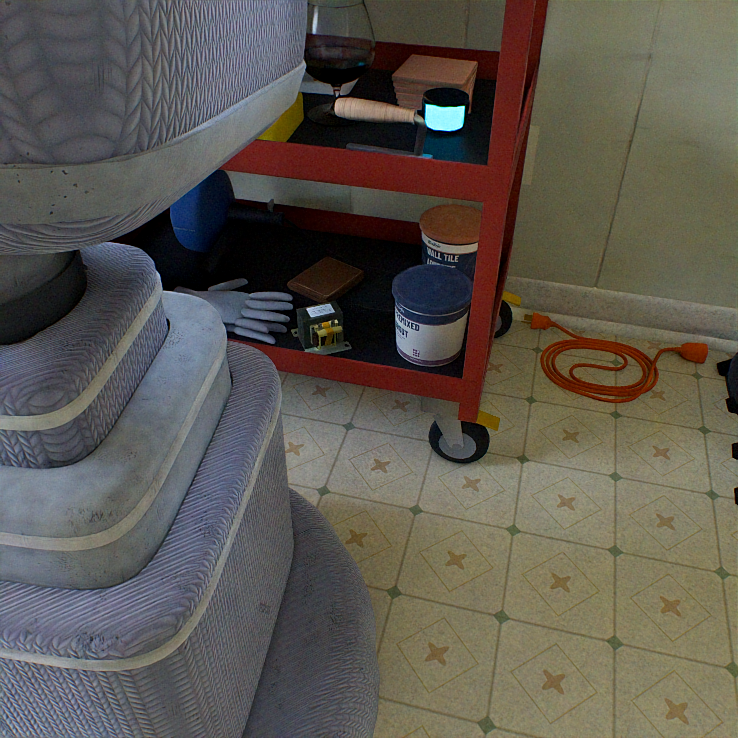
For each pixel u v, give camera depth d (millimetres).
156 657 514
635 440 1276
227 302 1223
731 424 1309
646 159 1296
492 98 1147
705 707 917
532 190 1386
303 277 1318
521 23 753
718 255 1373
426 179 887
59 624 501
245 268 1372
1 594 517
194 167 346
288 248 1429
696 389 1381
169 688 549
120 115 282
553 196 1383
